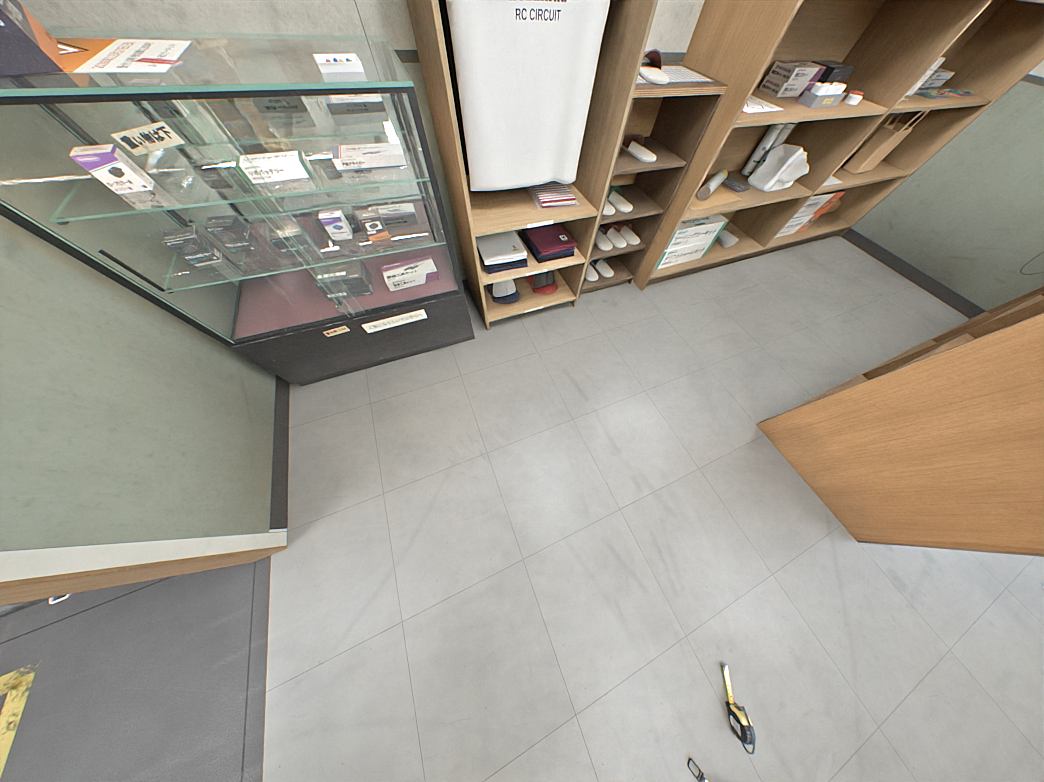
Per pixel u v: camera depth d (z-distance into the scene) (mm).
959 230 1733
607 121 893
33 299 543
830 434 1015
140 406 653
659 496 1083
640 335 1514
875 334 1659
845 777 743
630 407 1278
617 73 798
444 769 700
